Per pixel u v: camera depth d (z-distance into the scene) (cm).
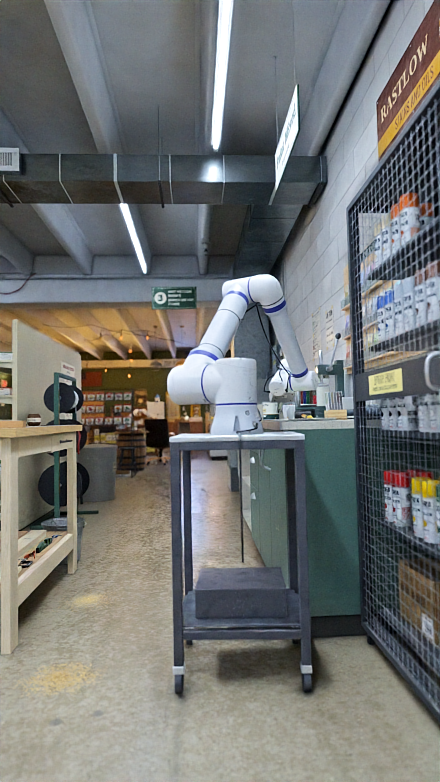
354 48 286.4
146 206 559.3
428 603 171.3
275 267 637.7
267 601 175.3
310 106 379.0
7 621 200.7
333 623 209.4
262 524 287.6
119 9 290.9
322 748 139.0
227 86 360.5
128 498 595.6
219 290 722.4
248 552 343.7
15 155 365.4
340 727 148.2
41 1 284.1
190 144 435.3
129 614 238.4
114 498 598.0
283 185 390.6
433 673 177.8
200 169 381.9
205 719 153.6
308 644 167.4
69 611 243.9
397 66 252.6
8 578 201.6
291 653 195.3
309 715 154.5
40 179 374.1
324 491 211.3
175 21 300.6
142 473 874.2
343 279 351.5
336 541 210.4
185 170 381.2
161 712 157.8
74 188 387.6
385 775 128.0
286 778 127.7
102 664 189.9
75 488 313.2
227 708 159.2
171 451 172.2
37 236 641.8
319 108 358.5
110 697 167.1
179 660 168.4
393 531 171.0
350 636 209.1
